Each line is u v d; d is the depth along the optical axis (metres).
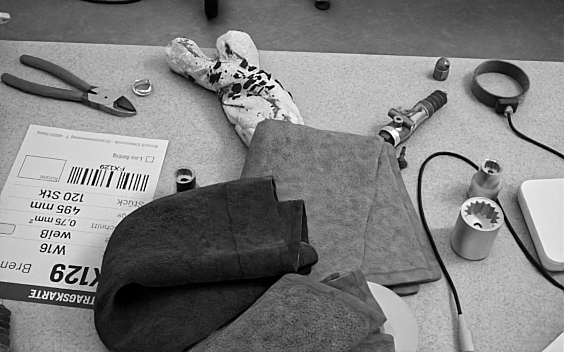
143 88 0.897
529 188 0.806
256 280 0.690
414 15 2.427
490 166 0.800
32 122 0.854
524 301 0.742
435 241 0.782
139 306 0.690
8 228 0.762
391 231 0.759
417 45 2.336
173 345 0.654
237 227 0.703
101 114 0.867
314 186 0.776
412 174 0.836
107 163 0.822
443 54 2.317
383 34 2.360
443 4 2.471
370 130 0.875
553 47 2.366
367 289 0.676
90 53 0.929
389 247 0.746
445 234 0.788
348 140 0.799
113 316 0.685
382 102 0.904
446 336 0.714
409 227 0.769
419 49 2.325
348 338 0.623
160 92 0.894
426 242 0.775
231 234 0.697
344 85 0.919
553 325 0.728
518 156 0.862
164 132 0.855
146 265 0.668
